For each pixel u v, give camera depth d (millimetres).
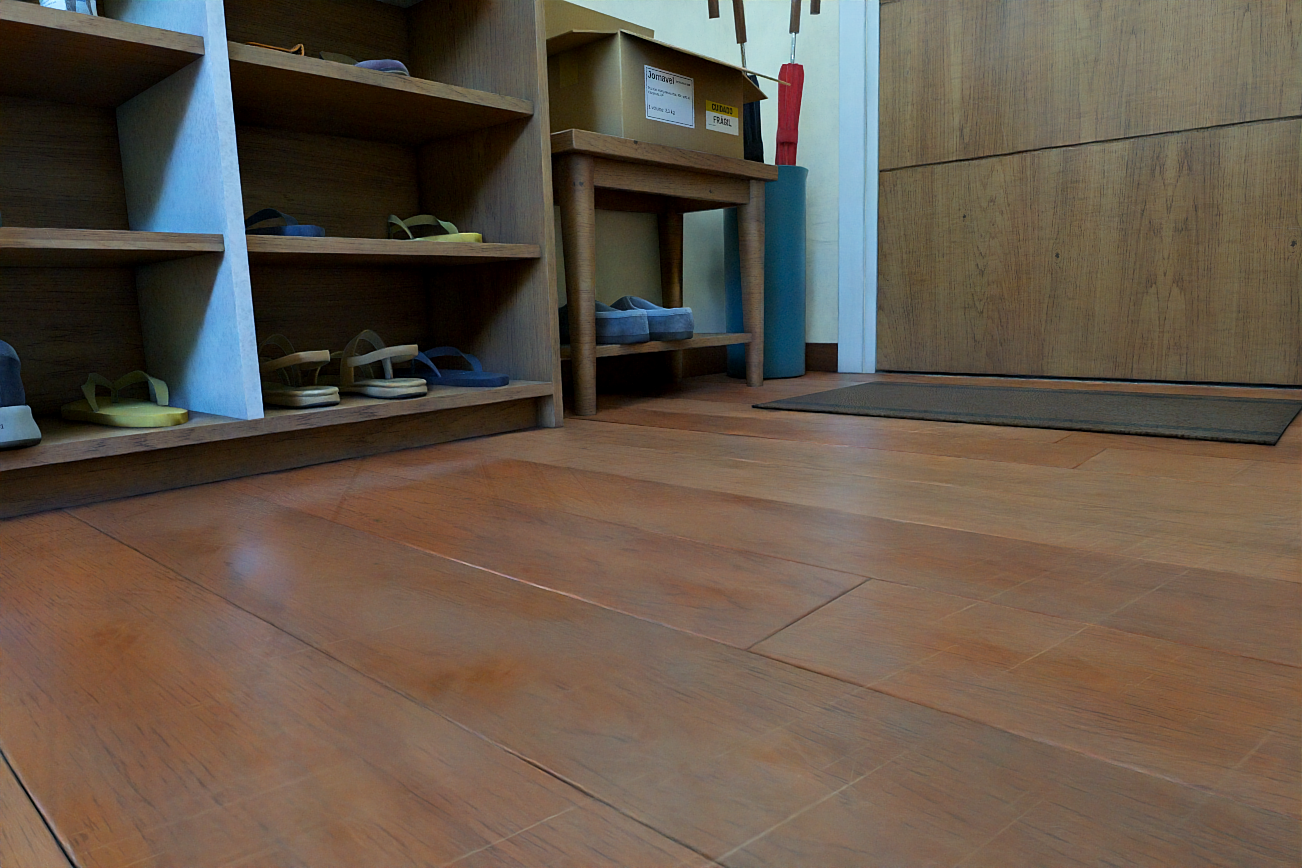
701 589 519
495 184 1233
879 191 1838
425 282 1389
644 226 1794
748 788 306
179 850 279
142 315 1068
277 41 1175
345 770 326
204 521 730
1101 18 1504
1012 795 295
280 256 977
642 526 670
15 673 423
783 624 459
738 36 1683
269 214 1072
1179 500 696
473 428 1160
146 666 428
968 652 415
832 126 1890
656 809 295
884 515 680
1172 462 845
